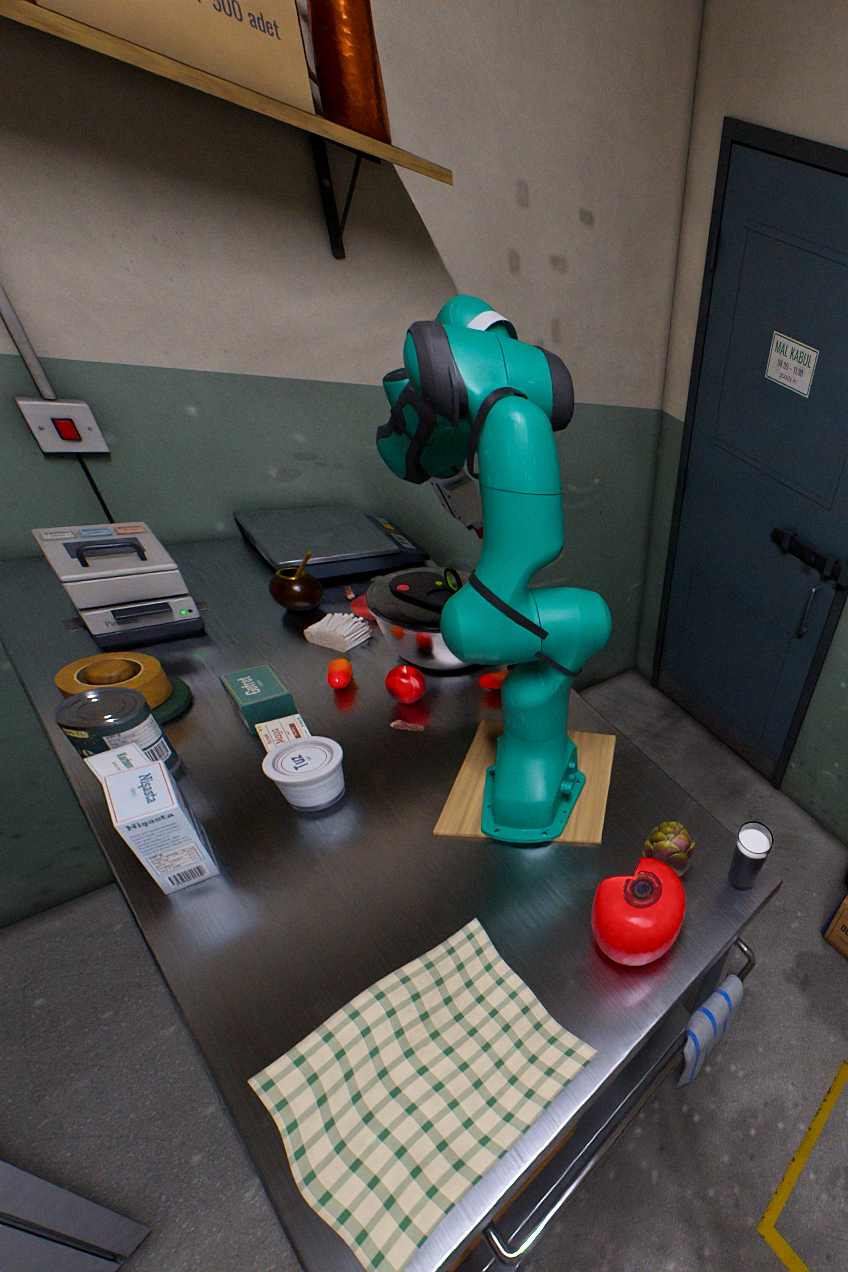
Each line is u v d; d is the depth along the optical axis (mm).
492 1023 711
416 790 933
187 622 1019
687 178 1728
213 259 1050
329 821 846
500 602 737
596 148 1484
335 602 1224
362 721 1005
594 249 1615
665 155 1643
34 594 989
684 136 1660
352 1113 606
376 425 1400
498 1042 698
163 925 681
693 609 2419
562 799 989
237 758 876
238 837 786
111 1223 949
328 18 914
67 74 843
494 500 698
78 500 1067
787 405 1791
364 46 950
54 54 827
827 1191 1426
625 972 814
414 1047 667
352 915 756
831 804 2349
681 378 2020
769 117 1520
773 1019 1719
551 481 721
